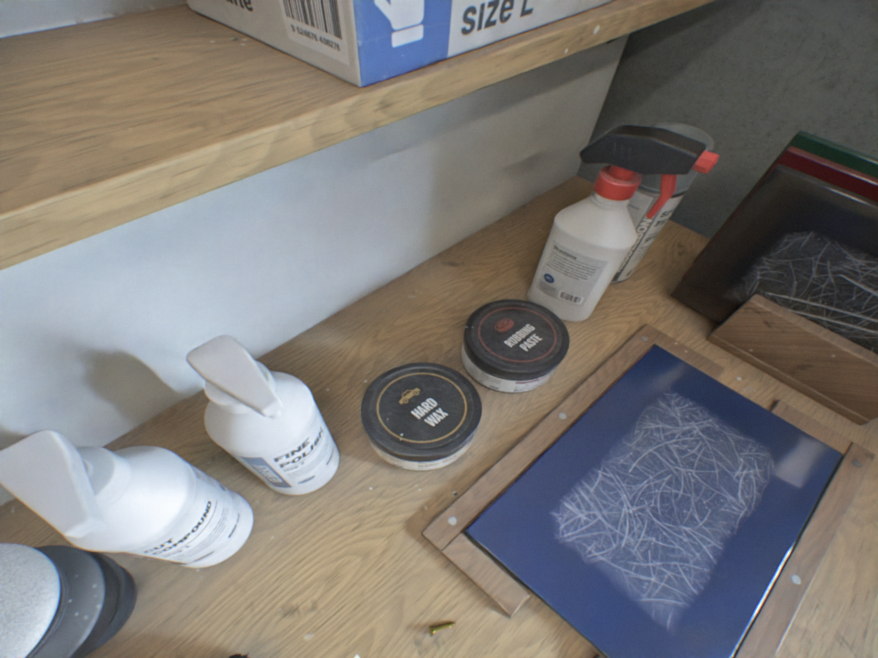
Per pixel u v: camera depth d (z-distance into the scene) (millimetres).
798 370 481
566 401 465
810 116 516
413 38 188
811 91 501
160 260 324
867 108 481
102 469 228
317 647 332
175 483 265
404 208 479
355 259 480
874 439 468
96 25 210
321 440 343
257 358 480
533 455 427
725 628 348
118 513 241
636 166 365
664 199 379
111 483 227
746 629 349
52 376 328
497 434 445
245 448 284
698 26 530
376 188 428
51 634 256
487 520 385
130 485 245
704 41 535
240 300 405
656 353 507
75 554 298
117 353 353
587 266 455
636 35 577
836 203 381
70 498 190
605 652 334
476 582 359
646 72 597
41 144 151
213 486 314
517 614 353
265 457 298
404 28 182
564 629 349
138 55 194
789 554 388
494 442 439
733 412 466
